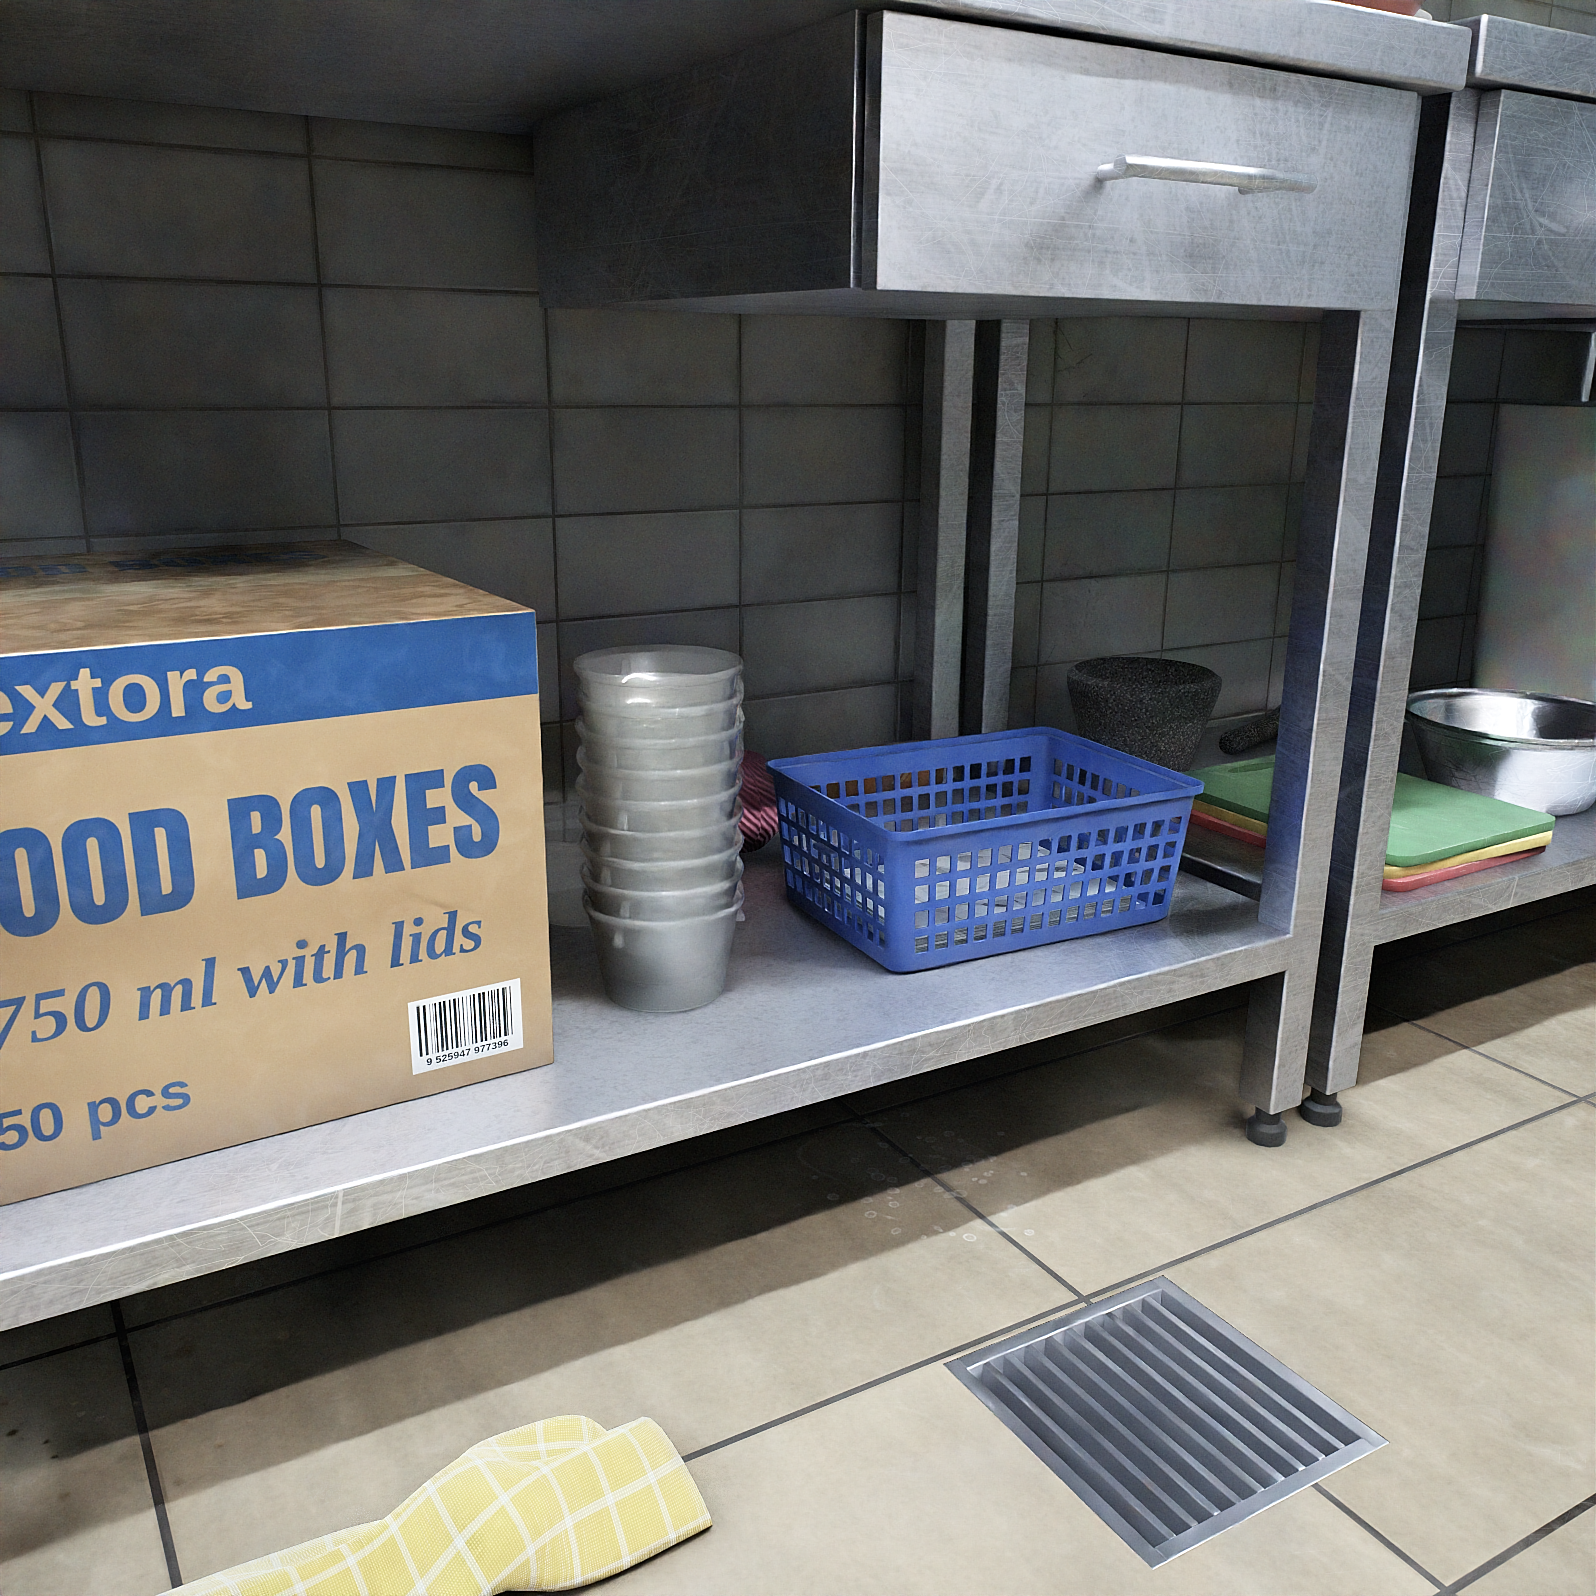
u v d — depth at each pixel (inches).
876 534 61.75
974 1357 38.74
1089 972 43.69
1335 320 42.18
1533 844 54.04
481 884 35.23
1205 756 67.94
